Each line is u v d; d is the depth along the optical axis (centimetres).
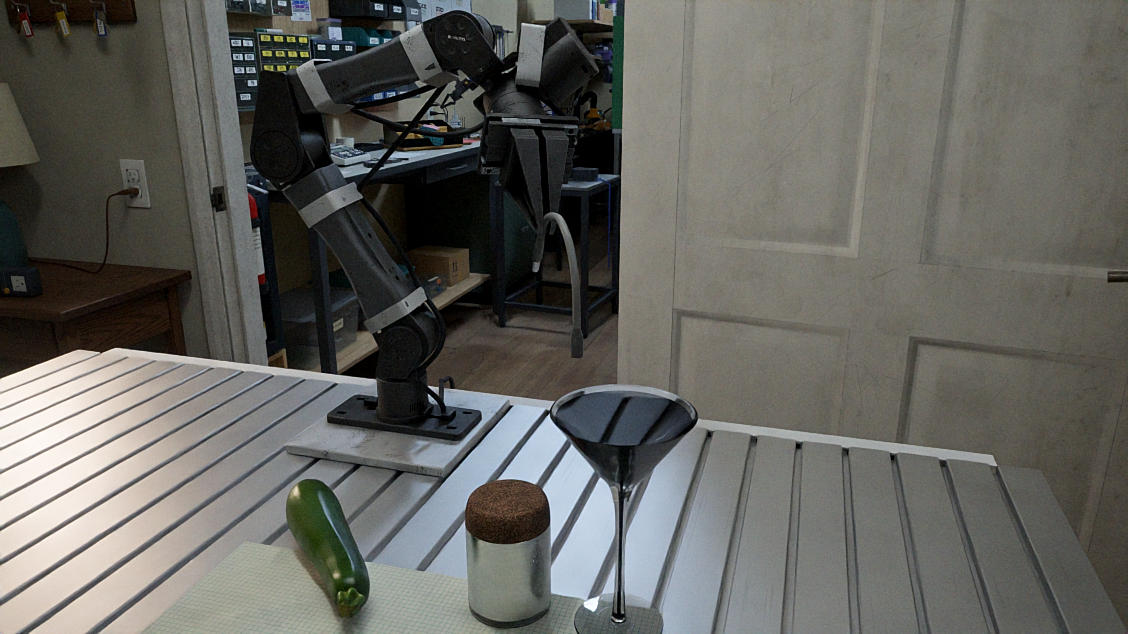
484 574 66.4
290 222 331.8
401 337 96.8
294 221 334.3
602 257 547.6
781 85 136.9
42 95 192.9
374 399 106.2
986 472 93.5
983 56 124.3
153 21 178.0
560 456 99.4
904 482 91.2
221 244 190.9
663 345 158.6
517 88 87.0
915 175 132.5
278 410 110.3
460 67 86.5
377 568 75.6
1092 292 127.2
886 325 140.9
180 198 189.8
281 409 110.6
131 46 181.6
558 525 82.7
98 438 102.0
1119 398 130.0
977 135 127.5
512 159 81.6
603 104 740.1
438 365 350.4
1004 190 128.2
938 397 141.1
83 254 203.6
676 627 67.7
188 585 73.2
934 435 143.2
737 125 141.6
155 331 188.1
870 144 133.8
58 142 195.6
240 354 200.8
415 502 87.1
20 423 106.3
